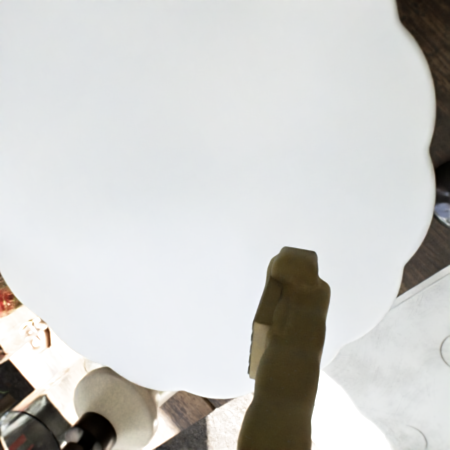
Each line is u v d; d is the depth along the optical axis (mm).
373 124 210
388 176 214
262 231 246
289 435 110
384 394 617
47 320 327
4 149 293
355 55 204
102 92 255
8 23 264
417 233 218
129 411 324
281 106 222
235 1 215
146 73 243
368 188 219
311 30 207
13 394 2049
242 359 276
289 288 159
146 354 303
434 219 334
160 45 235
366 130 212
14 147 290
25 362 549
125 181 268
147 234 273
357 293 237
